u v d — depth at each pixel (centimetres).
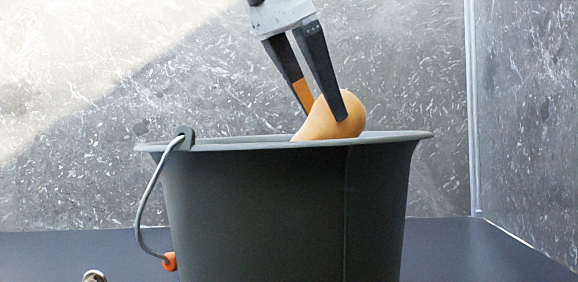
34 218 159.0
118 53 156.2
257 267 56.3
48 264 118.3
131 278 104.4
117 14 155.9
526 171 116.3
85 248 132.7
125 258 120.7
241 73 154.6
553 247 104.3
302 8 67.0
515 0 118.5
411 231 135.6
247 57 154.3
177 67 155.5
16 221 159.3
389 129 152.9
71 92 157.3
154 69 155.8
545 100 105.1
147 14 155.4
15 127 158.4
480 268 100.7
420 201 153.1
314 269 56.2
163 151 56.2
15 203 159.1
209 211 57.2
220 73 154.9
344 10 152.6
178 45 155.2
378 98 152.8
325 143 52.4
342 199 56.0
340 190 55.7
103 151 157.3
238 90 154.8
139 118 156.5
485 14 139.4
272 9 68.1
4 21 157.6
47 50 157.2
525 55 114.1
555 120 101.1
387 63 152.4
